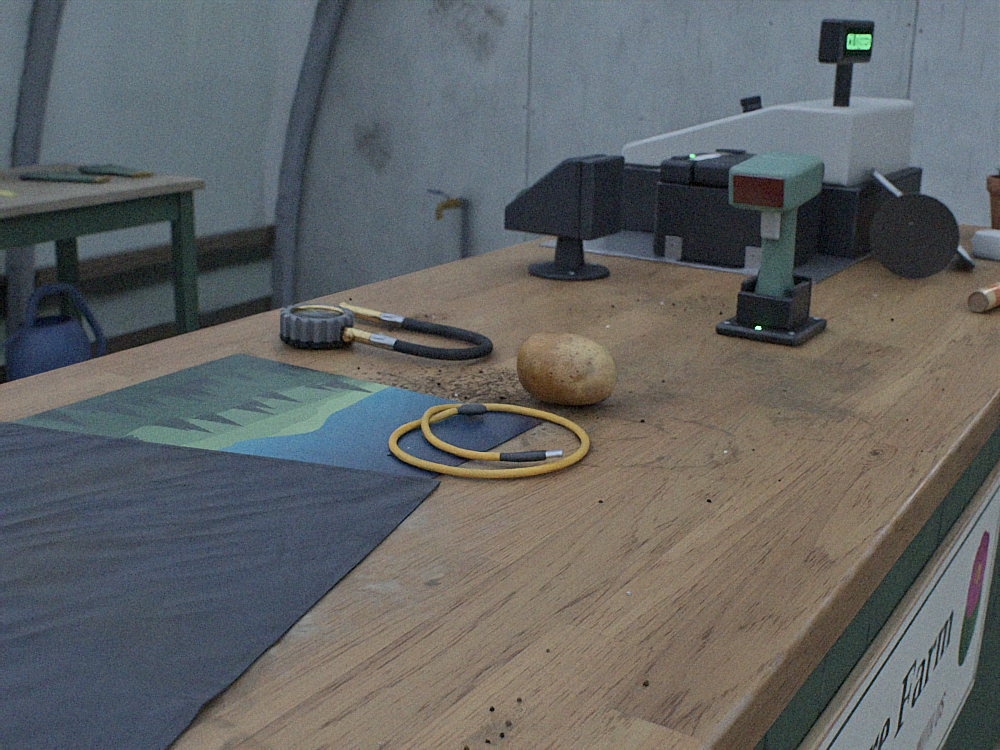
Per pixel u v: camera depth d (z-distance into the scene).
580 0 3.760
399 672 0.600
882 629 1.008
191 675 0.587
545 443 0.928
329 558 0.718
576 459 0.882
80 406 0.980
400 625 0.647
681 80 3.643
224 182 4.278
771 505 0.820
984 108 3.198
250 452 0.888
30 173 3.028
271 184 4.630
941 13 3.200
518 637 0.637
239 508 0.784
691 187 1.594
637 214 1.831
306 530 0.754
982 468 1.331
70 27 3.417
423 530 0.767
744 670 0.609
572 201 1.473
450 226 4.226
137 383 1.050
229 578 0.687
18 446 0.883
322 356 1.146
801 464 0.897
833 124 1.647
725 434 0.958
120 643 0.613
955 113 3.242
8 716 0.544
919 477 0.876
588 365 0.976
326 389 1.040
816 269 1.591
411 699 0.577
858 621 0.936
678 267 1.599
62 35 3.411
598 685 0.593
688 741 0.548
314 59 4.312
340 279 4.553
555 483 0.849
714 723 0.562
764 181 1.165
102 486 0.814
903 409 1.032
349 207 4.449
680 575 0.713
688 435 0.954
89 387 1.036
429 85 4.136
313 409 0.987
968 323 1.340
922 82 3.269
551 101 3.898
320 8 4.242
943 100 3.250
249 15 3.978
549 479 0.856
